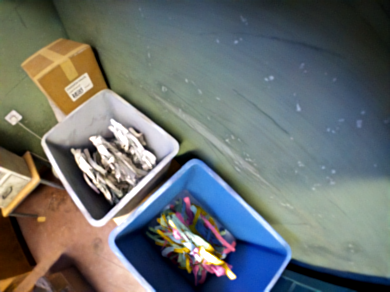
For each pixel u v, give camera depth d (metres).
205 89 0.307
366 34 0.052
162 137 0.475
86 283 0.824
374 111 0.087
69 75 0.506
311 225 0.300
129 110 0.520
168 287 0.352
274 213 0.417
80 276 0.841
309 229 0.315
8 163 0.660
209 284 0.471
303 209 0.296
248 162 0.366
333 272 0.303
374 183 0.119
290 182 0.286
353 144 0.131
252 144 0.313
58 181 1.162
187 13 0.195
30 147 0.937
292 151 0.236
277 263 0.314
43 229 0.988
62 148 0.561
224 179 0.539
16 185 0.723
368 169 0.122
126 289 0.839
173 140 0.452
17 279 0.638
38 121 0.873
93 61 0.555
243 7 0.135
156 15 0.236
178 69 0.320
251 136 0.300
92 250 0.946
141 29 0.294
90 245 0.961
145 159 0.560
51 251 0.921
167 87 0.404
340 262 0.255
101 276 0.871
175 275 0.478
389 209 0.100
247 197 0.492
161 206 0.563
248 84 0.222
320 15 0.079
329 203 0.219
